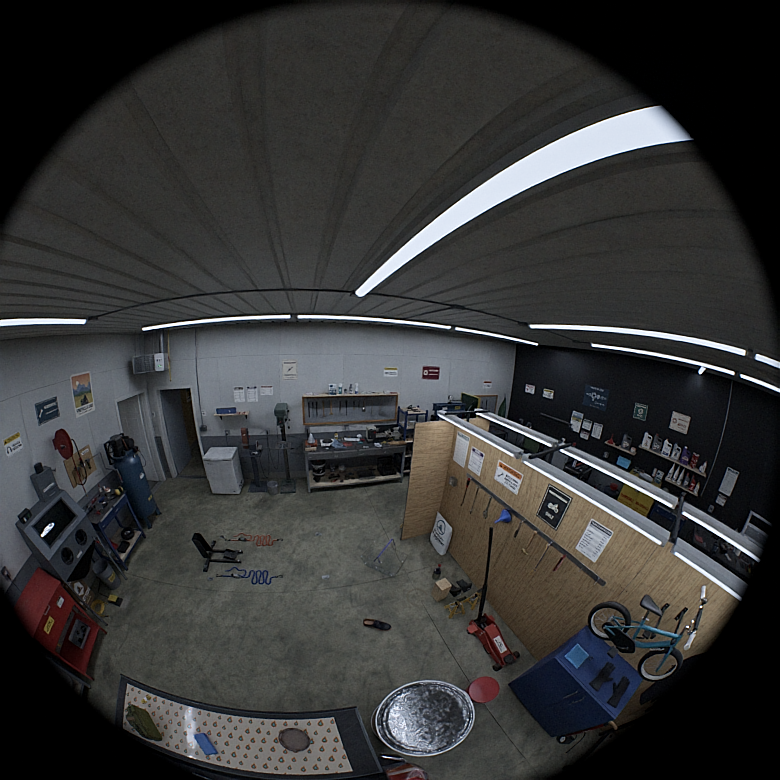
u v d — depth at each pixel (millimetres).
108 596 884
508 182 300
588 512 1106
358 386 4645
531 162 217
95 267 418
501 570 1854
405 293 1788
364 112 202
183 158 196
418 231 675
